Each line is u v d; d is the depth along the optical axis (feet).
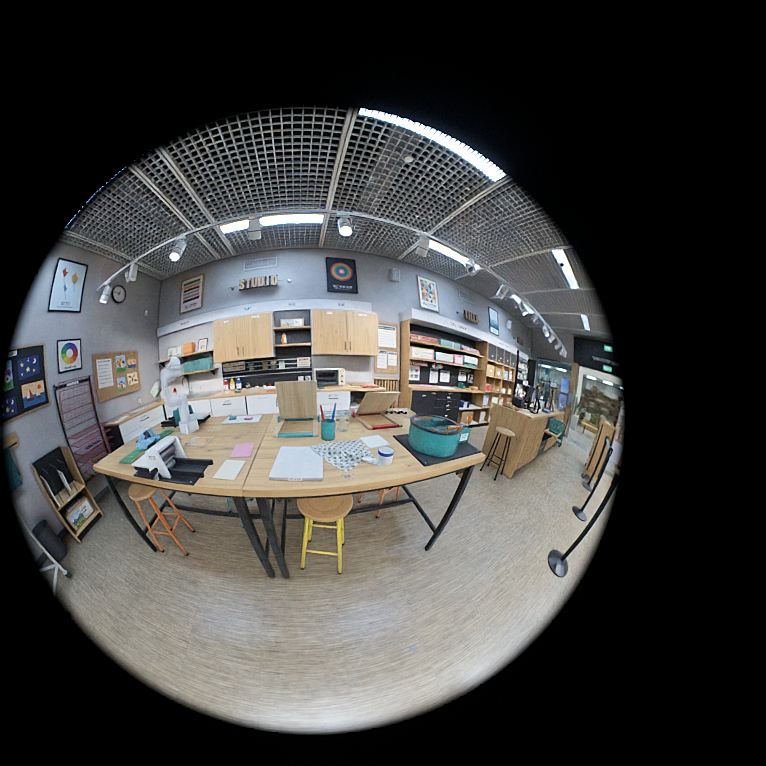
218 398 8.038
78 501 2.102
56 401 1.745
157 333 7.977
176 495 5.244
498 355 8.577
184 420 3.523
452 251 4.982
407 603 2.031
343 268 7.960
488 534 2.832
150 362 7.891
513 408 4.995
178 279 7.108
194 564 2.883
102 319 3.483
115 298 3.798
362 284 8.375
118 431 4.615
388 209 3.578
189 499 5.186
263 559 2.642
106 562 1.580
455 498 2.609
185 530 3.856
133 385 6.550
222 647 1.139
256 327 7.954
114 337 4.598
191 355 8.982
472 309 8.738
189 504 4.948
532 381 9.776
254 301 8.379
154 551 2.775
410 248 6.108
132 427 5.400
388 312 8.989
